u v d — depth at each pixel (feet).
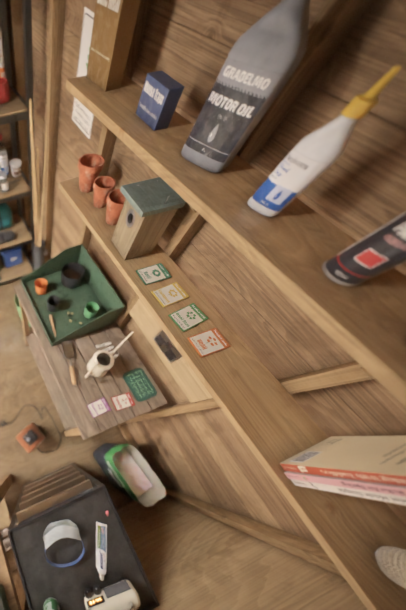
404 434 1.500
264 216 1.383
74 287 4.423
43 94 4.032
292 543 2.429
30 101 3.270
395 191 1.220
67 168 4.166
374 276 1.091
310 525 1.553
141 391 3.604
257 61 1.157
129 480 4.597
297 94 1.381
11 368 6.803
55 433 6.029
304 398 1.960
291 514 2.465
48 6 3.140
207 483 3.640
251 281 2.019
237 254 2.046
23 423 6.153
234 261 2.090
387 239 0.982
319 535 1.520
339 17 1.103
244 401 1.873
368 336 1.045
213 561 2.766
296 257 1.246
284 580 2.211
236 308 2.225
